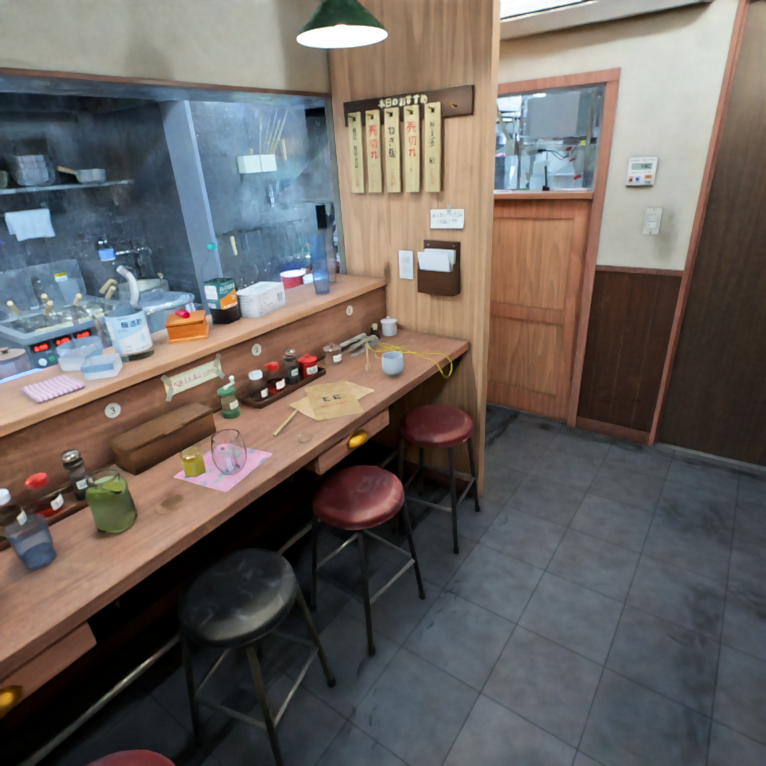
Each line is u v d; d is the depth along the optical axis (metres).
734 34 1.944
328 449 1.480
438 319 2.170
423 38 1.754
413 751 1.424
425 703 1.546
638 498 2.368
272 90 1.811
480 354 2.104
